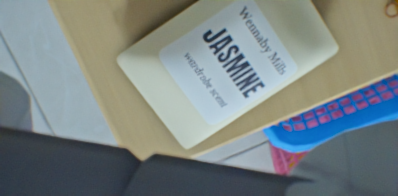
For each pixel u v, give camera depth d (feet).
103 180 0.193
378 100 4.882
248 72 1.665
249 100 1.702
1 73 0.246
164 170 0.194
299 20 1.663
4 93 0.235
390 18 1.731
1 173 0.199
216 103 1.688
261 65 1.663
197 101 1.679
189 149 1.781
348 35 1.731
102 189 0.192
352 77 1.773
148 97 1.693
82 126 4.936
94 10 1.620
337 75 1.765
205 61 1.640
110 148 0.201
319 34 1.693
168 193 0.189
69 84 4.813
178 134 1.739
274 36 1.645
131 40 1.658
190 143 1.753
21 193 0.195
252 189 0.188
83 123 4.929
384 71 1.780
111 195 0.192
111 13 1.628
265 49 1.651
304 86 1.763
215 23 1.620
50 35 4.674
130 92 1.704
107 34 1.645
